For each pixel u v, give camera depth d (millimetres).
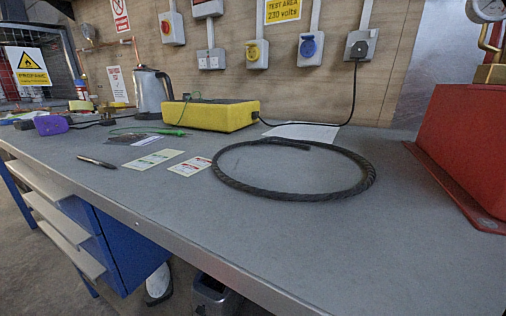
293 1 663
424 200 242
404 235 186
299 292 135
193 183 288
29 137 558
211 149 444
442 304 125
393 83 605
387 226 198
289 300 133
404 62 575
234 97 917
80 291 976
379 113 651
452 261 157
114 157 396
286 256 163
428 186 276
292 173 319
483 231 188
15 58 1295
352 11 595
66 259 1159
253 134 582
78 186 291
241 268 153
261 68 763
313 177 305
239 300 693
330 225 200
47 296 946
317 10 623
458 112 302
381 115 650
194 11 818
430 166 335
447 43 515
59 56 1647
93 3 1194
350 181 292
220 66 851
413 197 249
